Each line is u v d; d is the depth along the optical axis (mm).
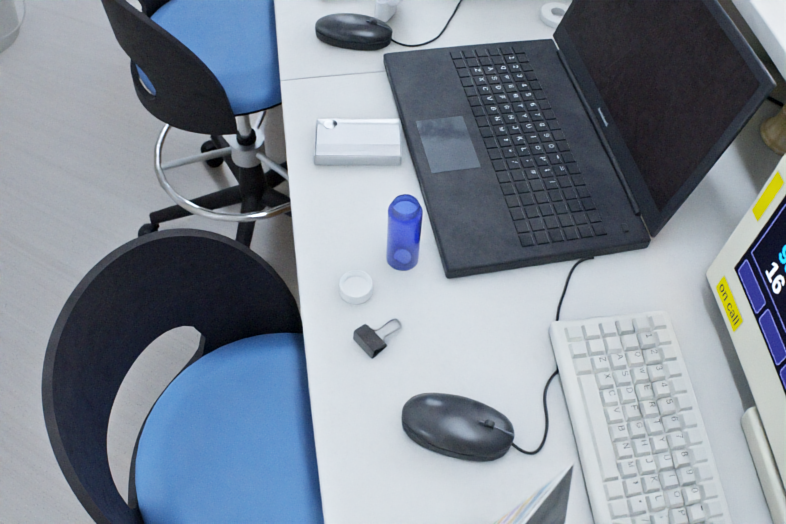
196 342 1799
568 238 935
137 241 948
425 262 937
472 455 781
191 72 1333
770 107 1115
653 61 936
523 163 1002
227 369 1082
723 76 823
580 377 820
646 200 945
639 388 810
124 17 1271
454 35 1183
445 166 998
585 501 768
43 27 2489
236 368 1083
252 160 1776
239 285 1079
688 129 877
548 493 561
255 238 1973
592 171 999
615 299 910
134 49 1340
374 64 1140
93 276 903
